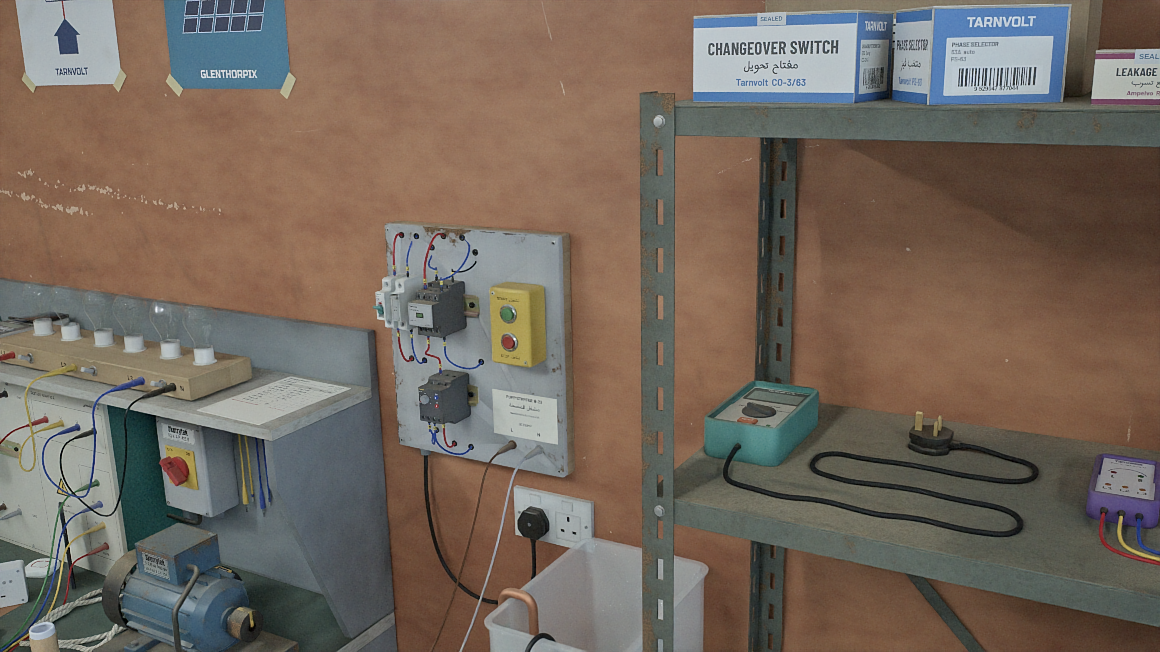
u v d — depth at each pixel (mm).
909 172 1331
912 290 1364
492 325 1607
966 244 1317
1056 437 1301
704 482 1192
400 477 1892
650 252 1092
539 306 1592
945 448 1252
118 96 2032
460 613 1897
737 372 1514
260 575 2113
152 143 2015
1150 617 932
